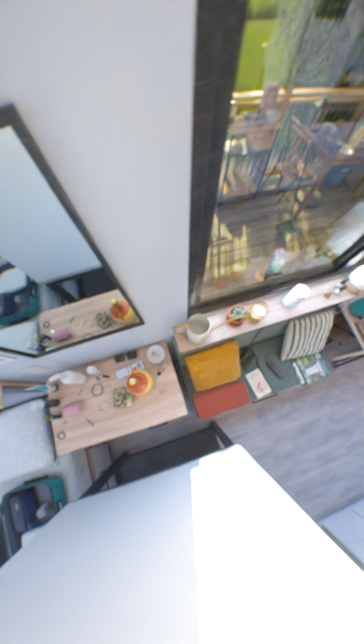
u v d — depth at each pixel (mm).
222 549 357
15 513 893
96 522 596
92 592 330
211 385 1219
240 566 308
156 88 155
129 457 1365
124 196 250
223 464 739
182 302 643
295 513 384
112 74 137
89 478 1180
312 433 1614
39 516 921
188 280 546
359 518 1246
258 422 1645
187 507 538
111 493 796
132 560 394
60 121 156
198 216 340
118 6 103
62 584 364
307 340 1184
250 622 218
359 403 1677
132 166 217
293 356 1279
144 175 232
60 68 123
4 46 102
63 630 260
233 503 490
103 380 963
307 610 209
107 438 889
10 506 923
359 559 980
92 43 116
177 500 592
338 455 1562
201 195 300
